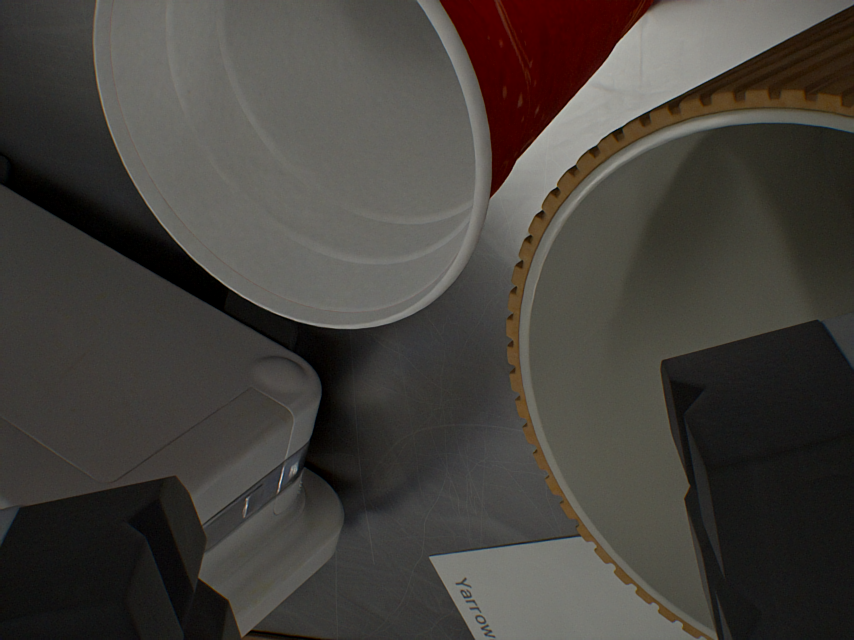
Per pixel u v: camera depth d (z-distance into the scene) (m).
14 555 0.080
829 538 0.071
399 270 0.256
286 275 0.264
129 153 0.262
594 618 0.416
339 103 0.291
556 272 0.227
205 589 0.091
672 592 0.242
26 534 0.082
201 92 0.270
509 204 0.361
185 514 0.087
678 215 0.258
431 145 0.291
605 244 0.238
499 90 0.227
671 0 0.309
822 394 0.074
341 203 0.276
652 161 0.229
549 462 0.240
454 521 0.430
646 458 0.252
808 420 0.071
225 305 0.432
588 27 0.261
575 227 0.221
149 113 0.263
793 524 0.071
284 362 0.410
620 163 0.204
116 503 0.083
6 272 0.416
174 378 0.395
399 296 0.248
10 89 0.443
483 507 0.420
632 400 0.253
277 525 0.419
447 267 0.237
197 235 0.266
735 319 0.276
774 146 0.284
